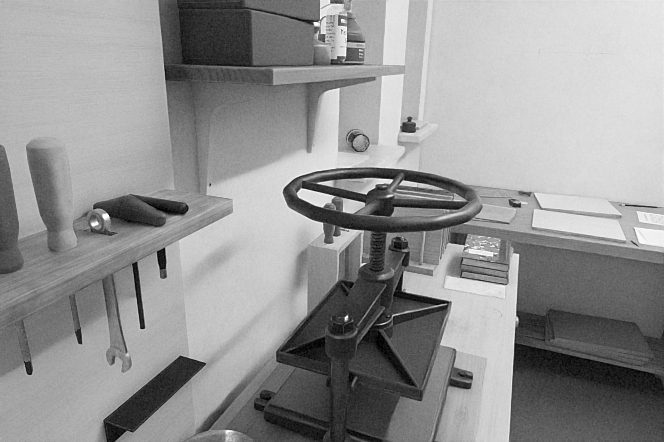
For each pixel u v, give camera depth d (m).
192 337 0.816
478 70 2.290
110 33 0.490
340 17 0.863
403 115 2.368
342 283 0.999
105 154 0.507
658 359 2.130
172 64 0.596
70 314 0.494
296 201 0.688
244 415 0.831
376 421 0.764
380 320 0.822
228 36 0.580
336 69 0.726
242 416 0.829
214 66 0.574
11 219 0.355
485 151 2.390
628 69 2.068
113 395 0.569
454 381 0.918
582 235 1.761
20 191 0.424
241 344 0.983
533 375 2.315
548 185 2.328
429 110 2.432
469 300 1.360
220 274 0.870
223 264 0.875
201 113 0.731
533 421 2.019
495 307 1.325
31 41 0.414
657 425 2.016
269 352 1.117
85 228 0.458
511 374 1.043
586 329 2.253
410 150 2.280
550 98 2.212
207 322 0.853
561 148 2.258
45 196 0.387
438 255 1.515
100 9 0.475
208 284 0.838
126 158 0.535
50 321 0.473
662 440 1.936
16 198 0.422
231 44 0.582
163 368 0.651
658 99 2.060
